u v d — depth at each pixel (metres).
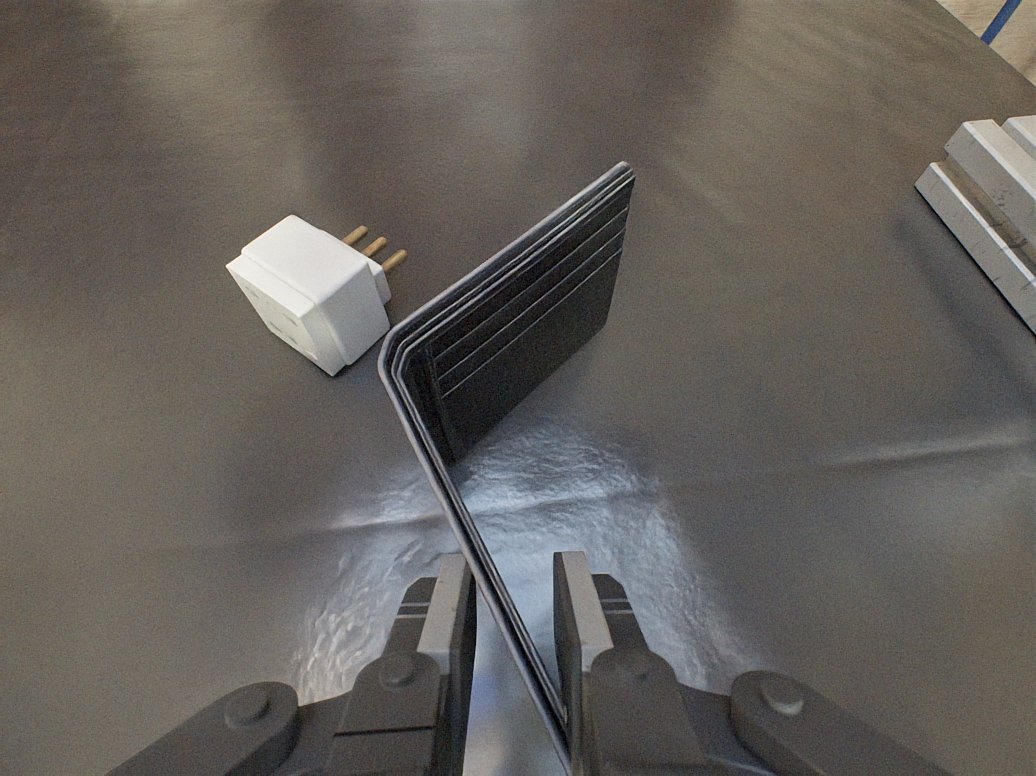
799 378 0.230
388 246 0.275
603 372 0.233
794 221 0.282
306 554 0.193
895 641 0.176
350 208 0.291
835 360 0.235
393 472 0.209
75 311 0.254
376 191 0.298
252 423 0.221
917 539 0.193
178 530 0.198
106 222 0.287
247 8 0.415
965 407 0.222
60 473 0.211
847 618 0.179
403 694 0.070
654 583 0.186
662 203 0.291
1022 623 0.178
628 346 0.240
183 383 0.232
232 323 0.250
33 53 0.381
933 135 0.320
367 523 0.198
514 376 0.200
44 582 0.189
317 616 0.182
